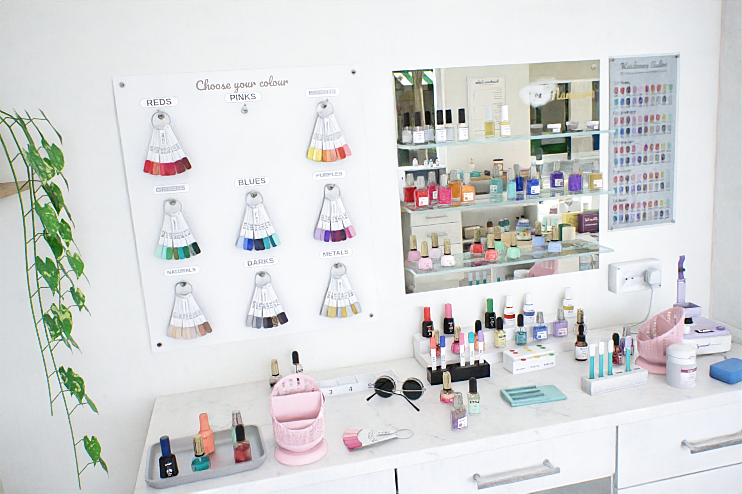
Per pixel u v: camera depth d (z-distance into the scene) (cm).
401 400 147.8
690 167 183.3
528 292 178.6
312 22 151.9
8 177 143.0
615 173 177.6
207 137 149.4
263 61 151.0
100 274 151.3
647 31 172.4
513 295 177.7
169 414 149.0
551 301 180.8
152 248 151.1
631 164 178.2
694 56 177.0
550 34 166.2
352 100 155.6
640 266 180.6
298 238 158.8
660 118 177.7
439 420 137.0
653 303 188.9
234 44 148.8
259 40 149.9
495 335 167.5
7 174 142.8
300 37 151.9
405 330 172.1
